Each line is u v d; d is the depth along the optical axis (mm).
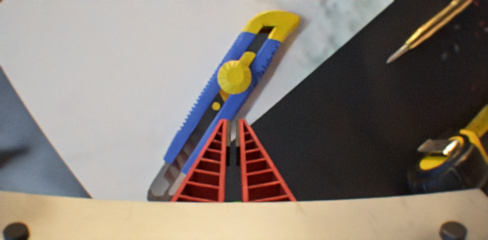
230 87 293
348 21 334
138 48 317
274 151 319
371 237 70
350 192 321
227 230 73
